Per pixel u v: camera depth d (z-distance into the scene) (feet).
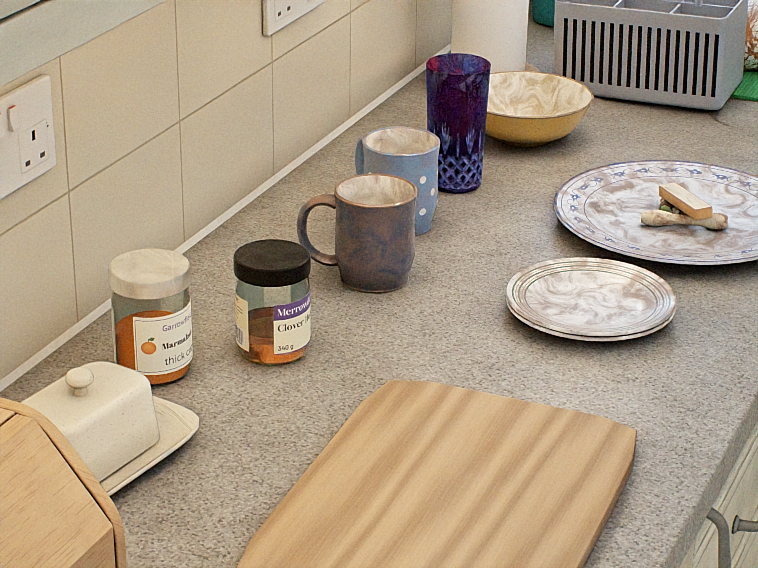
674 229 6.268
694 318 5.703
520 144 6.989
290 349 5.359
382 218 5.699
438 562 4.395
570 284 5.830
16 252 5.191
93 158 5.476
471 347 5.508
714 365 5.425
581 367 5.403
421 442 4.900
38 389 5.240
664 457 4.947
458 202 6.504
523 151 6.955
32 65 3.267
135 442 4.845
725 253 6.017
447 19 7.967
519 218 6.383
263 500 4.728
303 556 4.410
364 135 6.324
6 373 5.266
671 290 5.724
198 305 5.738
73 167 5.383
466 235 6.247
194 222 6.156
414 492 4.676
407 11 7.528
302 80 6.723
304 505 4.614
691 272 6.005
